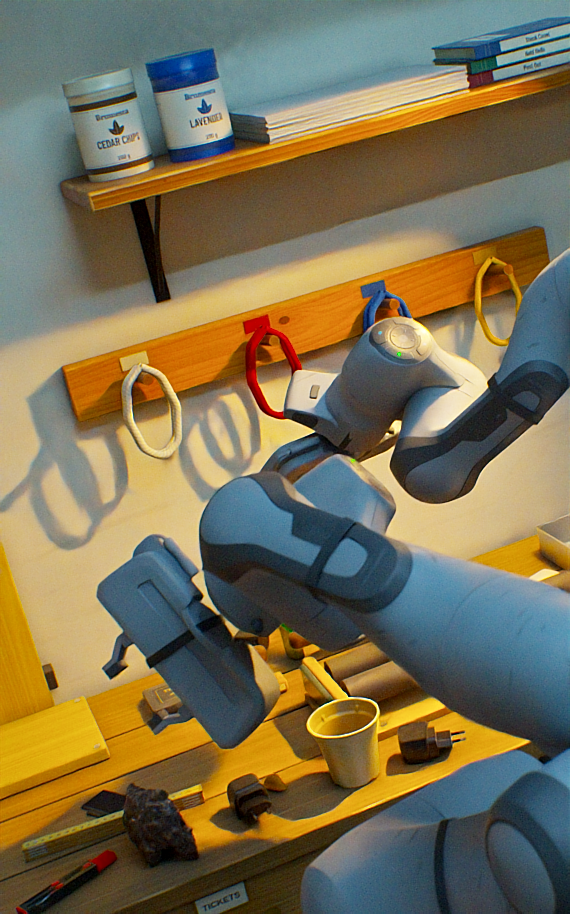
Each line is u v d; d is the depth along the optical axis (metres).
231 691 1.353
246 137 2.007
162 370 2.122
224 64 2.072
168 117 1.912
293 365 2.168
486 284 2.277
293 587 1.201
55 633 2.200
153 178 1.860
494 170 2.267
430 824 1.164
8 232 2.024
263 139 1.941
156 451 2.104
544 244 2.296
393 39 2.153
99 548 2.191
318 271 2.204
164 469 2.196
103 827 1.851
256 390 2.132
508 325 2.346
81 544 2.179
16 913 1.738
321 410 1.733
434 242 2.261
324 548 1.097
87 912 1.710
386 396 1.667
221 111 1.924
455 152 2.235
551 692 0.946
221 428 2.212
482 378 1.711
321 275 2.207
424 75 1.977
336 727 1.881
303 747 1.959
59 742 2.072
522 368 1.532
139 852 1.805
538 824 0.892
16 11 1.953
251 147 1.926
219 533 1.186
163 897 1.720
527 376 1.530
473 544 2.428
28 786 2.005
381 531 1.284
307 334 2.190
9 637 2.133
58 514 2.154
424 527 2.385
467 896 1.099
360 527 1.098
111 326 2.110
